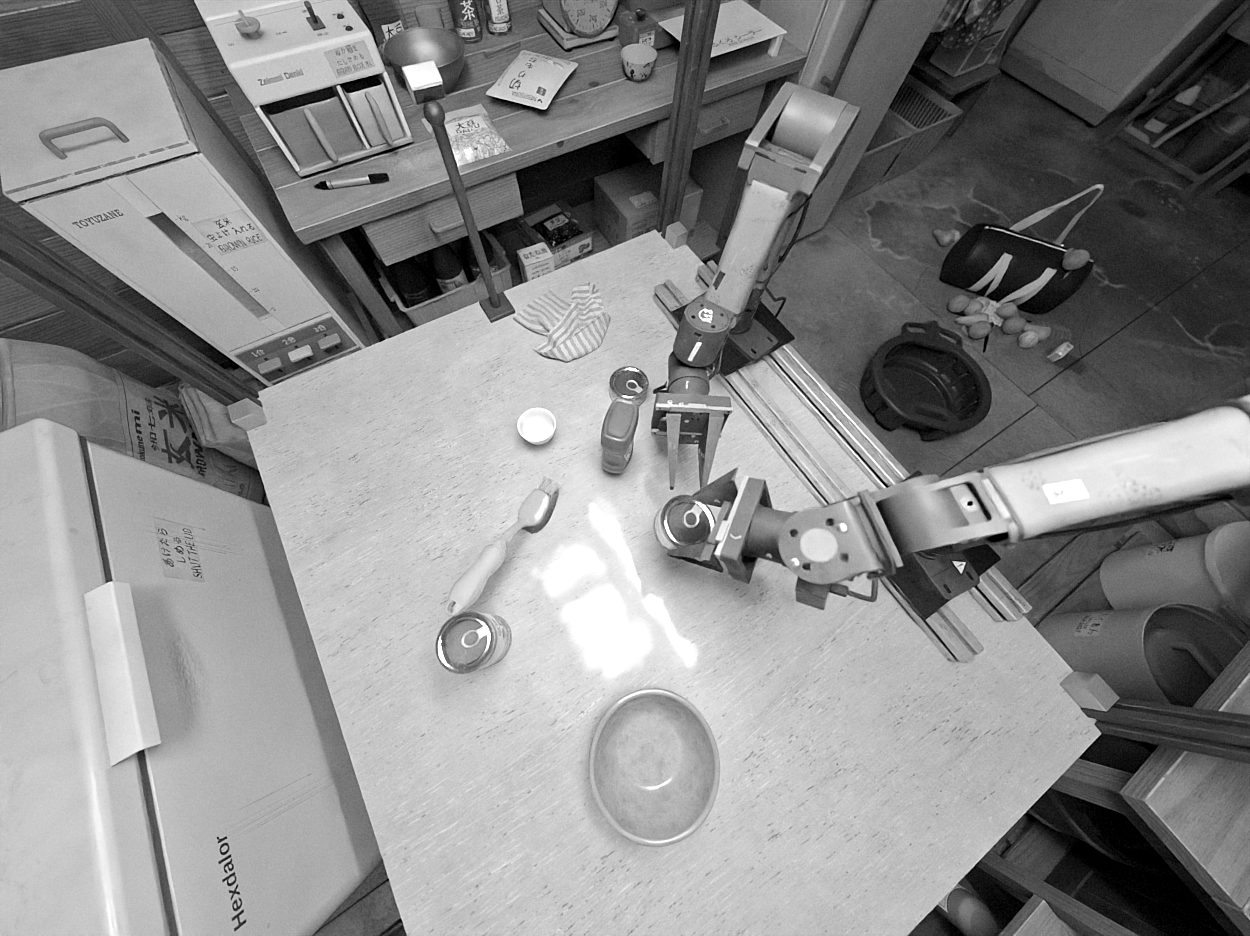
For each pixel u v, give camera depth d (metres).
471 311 0.867
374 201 0.885
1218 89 2.316
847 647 0.642
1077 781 0.706
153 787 0.513
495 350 0.831
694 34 0.635
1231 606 1.088
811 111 0.419
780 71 1.163
